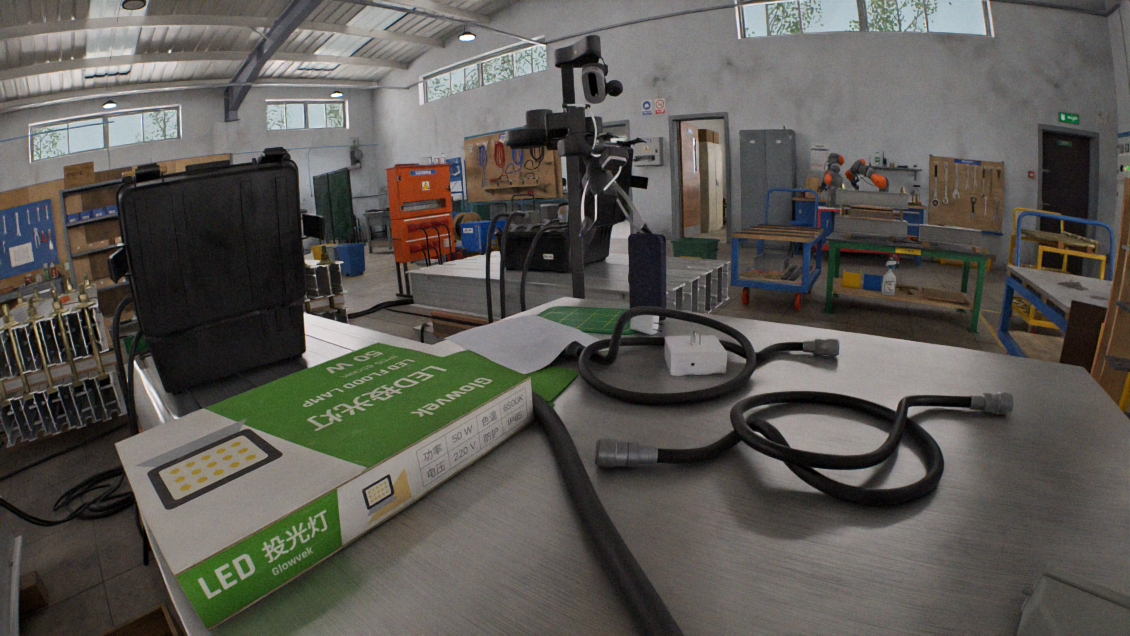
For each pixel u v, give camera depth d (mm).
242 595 278
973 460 392
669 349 705
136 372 1253
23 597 705
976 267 5150
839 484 381
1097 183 3756
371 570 337
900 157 5587
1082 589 164
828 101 5981
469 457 490
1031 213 1896
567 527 390
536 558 354
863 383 611
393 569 340
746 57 6491
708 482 437
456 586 325
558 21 8181
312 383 568
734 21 6398
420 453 431
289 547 315
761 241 4272
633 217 8473
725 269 2272
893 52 5164
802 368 684
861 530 337
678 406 599
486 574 338
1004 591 228
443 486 455
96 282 3955
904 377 614
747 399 551
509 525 396
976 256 2642
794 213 6659
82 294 1724
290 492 340
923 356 682
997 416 463
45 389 1574
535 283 1970
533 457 504
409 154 11607
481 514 412
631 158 2265
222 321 1122
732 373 688
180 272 950
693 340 721
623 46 7616
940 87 4915
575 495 405
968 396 492
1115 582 180
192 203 923
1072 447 358
